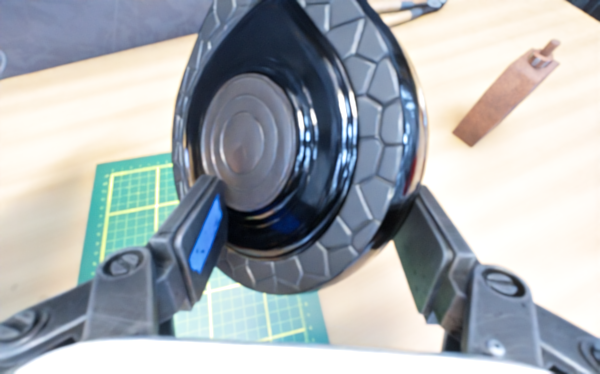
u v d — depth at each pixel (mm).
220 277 250
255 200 101
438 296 77
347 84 80
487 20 462
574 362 54
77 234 269
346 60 81
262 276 106
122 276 63
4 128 329
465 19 462
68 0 328
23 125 331
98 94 359
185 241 76
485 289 62
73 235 268
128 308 56
